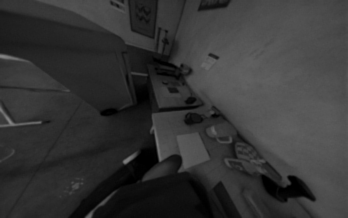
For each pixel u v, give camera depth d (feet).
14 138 2.528
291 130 1.499
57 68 1.644
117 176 2.302
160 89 3.243
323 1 1.177
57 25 1.230
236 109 2.340
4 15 0.960
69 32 1.346
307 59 1.315
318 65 1.238
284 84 1.539
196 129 1.930
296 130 1.450
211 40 2.976
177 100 3.044
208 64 3.154
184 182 0.276
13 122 2.656
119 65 2.378
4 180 1.986
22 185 2.010
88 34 1.498
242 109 2.202
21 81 3.910
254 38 1.889
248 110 2.080
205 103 3.446
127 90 3.485
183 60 4.887
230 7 2.320
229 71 2.455
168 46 6.200
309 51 1.296
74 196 2.118
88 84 2.285
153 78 3.754
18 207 1.809
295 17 1.390
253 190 1.339
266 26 1.705
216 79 2.884
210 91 3.162
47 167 2.321
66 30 1.313
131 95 3.902
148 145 3.566
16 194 1.907
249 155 1.564
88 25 1.646
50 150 2.575
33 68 4.682
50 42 1.304
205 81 3.369
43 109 3.339
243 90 2.154
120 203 0.218
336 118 1.146
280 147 1.632
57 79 1.776
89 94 2.544
